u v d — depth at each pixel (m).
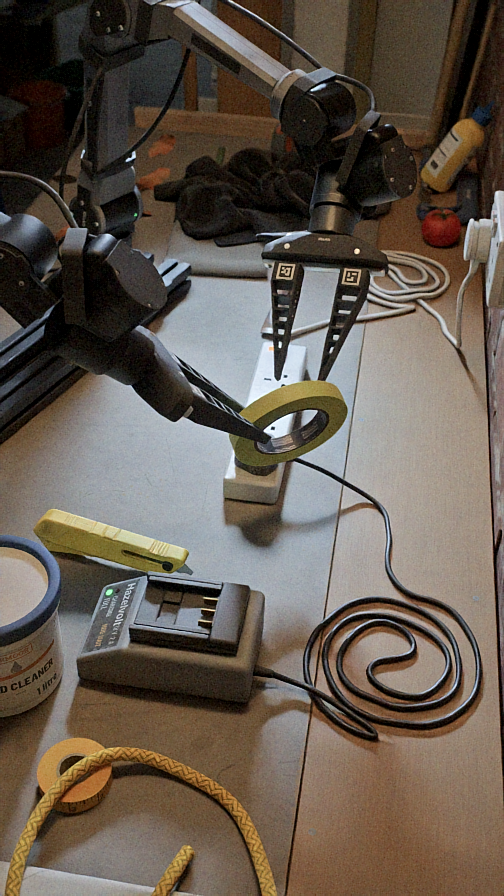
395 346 1.393
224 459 1.181
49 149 4.365
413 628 0.980
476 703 0.911
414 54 2.265
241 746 0.866
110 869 0.774
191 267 1.536
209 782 0.824
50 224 1.664
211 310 1.456
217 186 1.647
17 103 4.184
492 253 1.157
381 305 1.483
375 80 2.315
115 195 1.296
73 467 1.161
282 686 0.919
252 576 1.029
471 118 1.734
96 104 1.176
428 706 0.901
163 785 0.833
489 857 0.792
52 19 4.576
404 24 2.228
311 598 1.007
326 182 1.037
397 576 1.037
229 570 1.035
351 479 1.160
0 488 1.127
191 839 0.796
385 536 1.084
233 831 0.802
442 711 0.902
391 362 1.361
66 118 4.510
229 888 0.765
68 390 1.284
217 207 1.643
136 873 0.772
